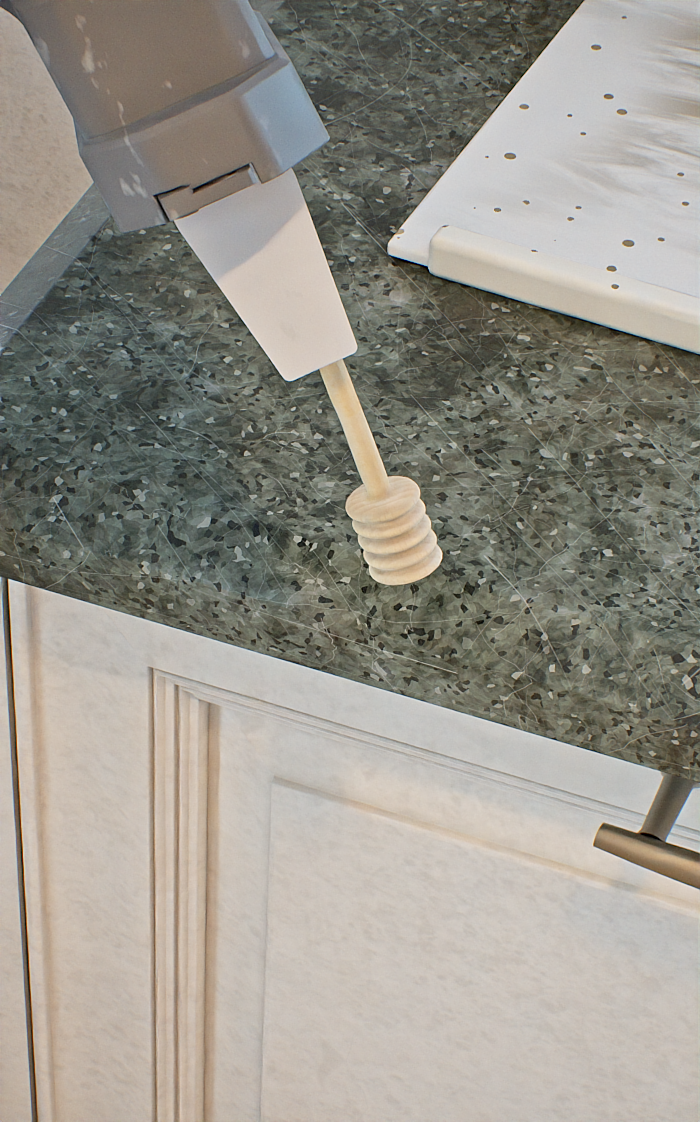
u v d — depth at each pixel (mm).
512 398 1080
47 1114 1339
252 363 1089
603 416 1075
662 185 1161
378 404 1075
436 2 1260
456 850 1120
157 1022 1262
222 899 1208
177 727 1136
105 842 1198
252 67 754
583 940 1128
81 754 1168
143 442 1057
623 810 1071
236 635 1037
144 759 1148
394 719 1084
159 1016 1259
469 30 1246
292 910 1180
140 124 748
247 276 798
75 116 757
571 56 1222
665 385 1088
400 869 1139
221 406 1072
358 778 1123
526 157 1171
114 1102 1322
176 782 1158
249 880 1188
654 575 1018
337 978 1199
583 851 1104
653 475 1054
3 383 1077
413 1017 1198
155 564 1030
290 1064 1250
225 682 1102
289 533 1026
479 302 1119
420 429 1067
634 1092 1179
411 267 1132
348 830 1135
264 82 744
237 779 1152
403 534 855
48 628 1123
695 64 1221
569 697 998
